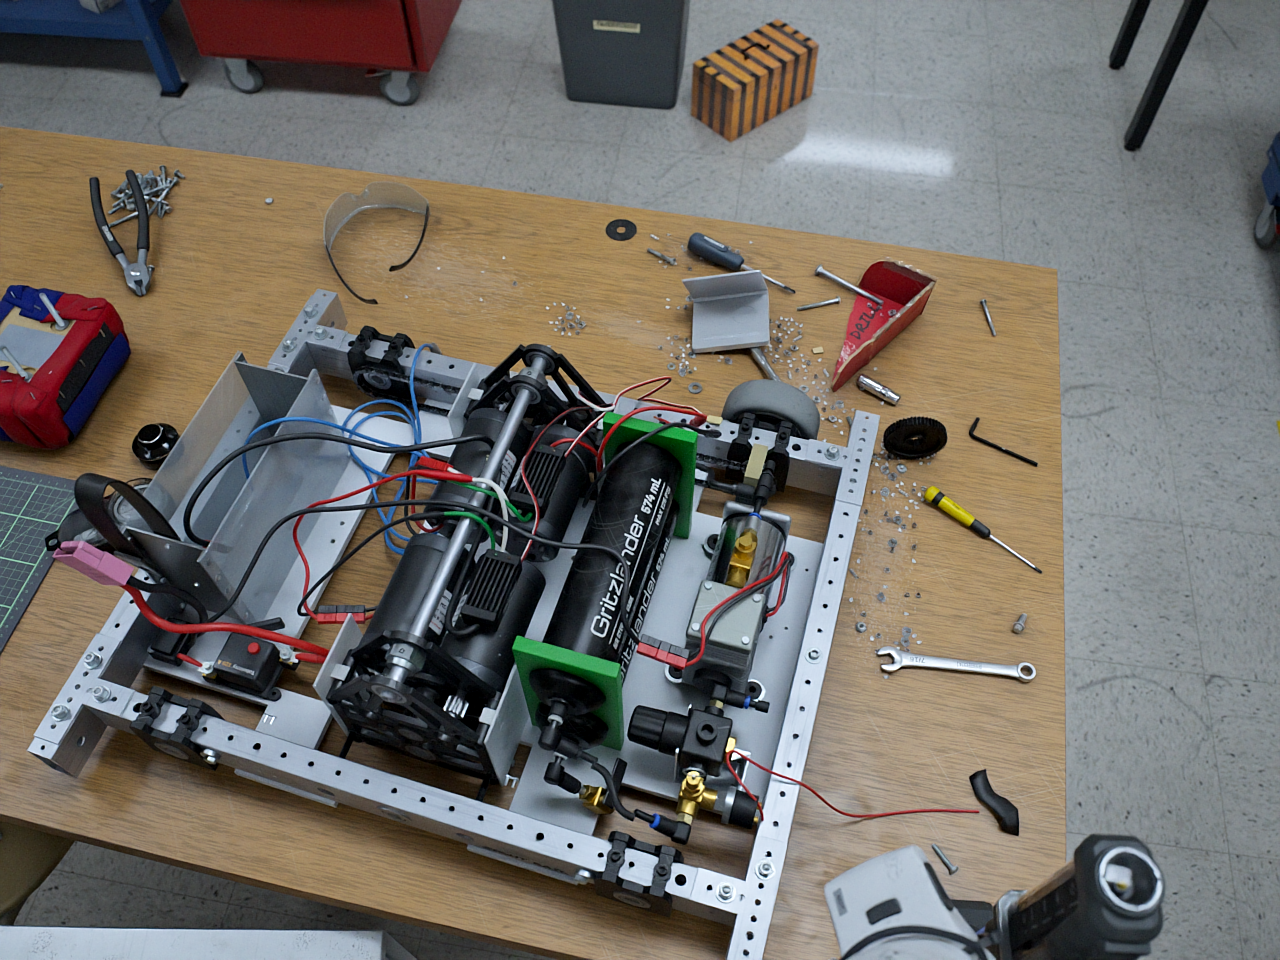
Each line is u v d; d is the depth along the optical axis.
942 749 0.939
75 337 1.113
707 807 0.829
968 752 0.937
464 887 0.876
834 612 0.933
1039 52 2.750
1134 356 2.153
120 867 1.591
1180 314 2.218
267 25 2.433
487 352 1.208
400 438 1.109
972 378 1.180
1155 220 2.383
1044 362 1.193
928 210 2.403
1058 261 2.309
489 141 2.554
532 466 0.917
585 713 0.824
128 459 1.127
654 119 2.596
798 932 0.853
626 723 0.930
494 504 0.932
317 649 0.910
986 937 0.553
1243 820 1.616
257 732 0.875
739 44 2.521
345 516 1.055
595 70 2.541
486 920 0.861
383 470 1.089
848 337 1.213
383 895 0.872
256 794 0.921
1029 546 1.057
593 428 1.034
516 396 0.950
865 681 0.977
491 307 1.247
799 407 1.041
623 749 0.917
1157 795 1.641
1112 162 2.498
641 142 2.546
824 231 2.366
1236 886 1.559
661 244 1.305
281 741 0.870
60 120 2.630
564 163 2.505
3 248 1.316
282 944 0.908
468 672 0.815
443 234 1.318
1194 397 2.091
